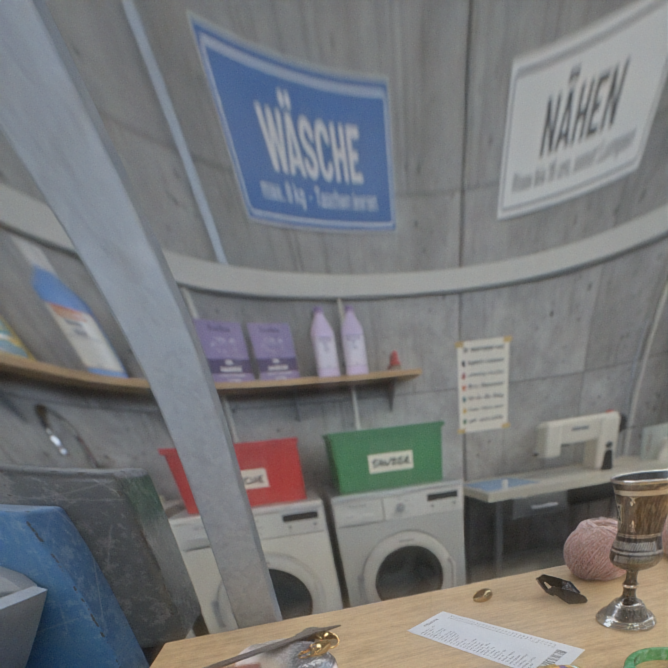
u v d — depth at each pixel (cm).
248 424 210.2
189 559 166.8
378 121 189.4
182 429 42.1
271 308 195.8
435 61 191.4
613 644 37.0
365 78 186.7
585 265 222.6
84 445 194.7
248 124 182.1
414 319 210.9
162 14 176.5
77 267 183.7
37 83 36.1
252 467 167.1
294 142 185.1
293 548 175.3
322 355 193.9
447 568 192.9
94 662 44.5
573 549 49.7
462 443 242.6
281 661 34.7
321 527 174.3
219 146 182.2
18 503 43.0
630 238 222.5
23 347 178.2
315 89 184.1
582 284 226.6
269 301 194.9
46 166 36.7
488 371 228.9
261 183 185.2
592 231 220.5
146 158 180.2
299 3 181.3
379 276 197.9
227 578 49.0
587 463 231.1
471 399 232.4
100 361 179.6
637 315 240.1
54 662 43.6
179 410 41.4
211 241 186.6
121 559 46.5
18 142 36.4
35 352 188.8
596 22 203.0
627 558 36.5
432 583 205.3
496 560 216.0
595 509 283.0
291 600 225.1
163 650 45.9
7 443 196.8
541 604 46.4
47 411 180.2
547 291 222.9
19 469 42.4
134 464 205.9
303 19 181.9
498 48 195.8
